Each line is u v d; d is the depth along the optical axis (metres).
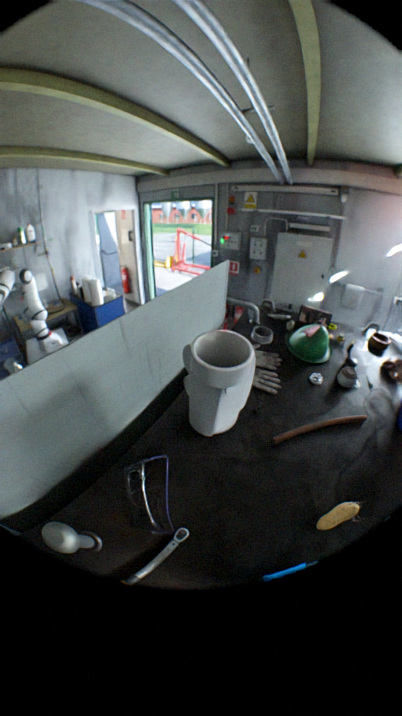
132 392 0.487
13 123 0.680
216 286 0.874
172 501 0.261
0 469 0.153
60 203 2.007
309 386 0.557
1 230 1.473
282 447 0.371
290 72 0.502
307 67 0.388
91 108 0.810
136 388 0.500
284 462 0.329
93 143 1.353
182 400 0.548
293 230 1.978
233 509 0.237
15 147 0.975
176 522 0.213
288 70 0.493
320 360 0.669
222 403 0.353
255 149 1.627
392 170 1.156
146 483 0.299
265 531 0.173
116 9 0.110
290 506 0.217
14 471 0.178
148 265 3.459
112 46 0.377
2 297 0.837
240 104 0.859
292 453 0.348
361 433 0.336
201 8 0.129
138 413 0.524
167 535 0.181
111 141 1.376
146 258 3.415
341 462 0.281
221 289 0.938
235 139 1.423
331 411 0.442
